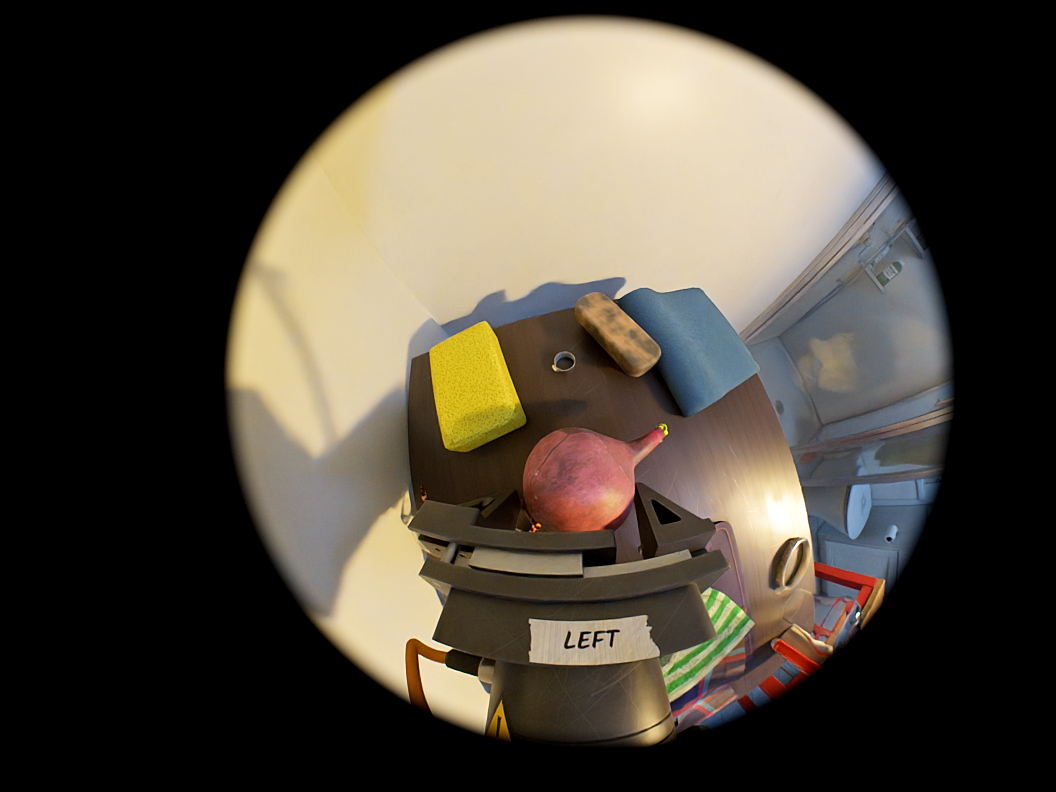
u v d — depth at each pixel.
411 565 0.089
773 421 0.170
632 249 0.277
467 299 0.262
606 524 0.079
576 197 0.178
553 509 0.078
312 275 0.051
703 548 0.073
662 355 0.173
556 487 0.081
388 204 0.093
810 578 0.086
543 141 0.107
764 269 0.390
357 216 0.080
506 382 0.142
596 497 0.080
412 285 0.193
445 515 0.057
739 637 0.066
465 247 0.188
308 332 0.055
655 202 0.202
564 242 0.236
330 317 0.076
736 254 0.325
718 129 0.095
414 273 0.180
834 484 0.401
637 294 0.196
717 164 0.143
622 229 0.238
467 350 0.147
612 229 0.235
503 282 0.263
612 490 0.084
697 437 0.162
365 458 0.095
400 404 0.159
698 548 0.072
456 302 0.257
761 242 0.292
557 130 0.099
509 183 0.139
